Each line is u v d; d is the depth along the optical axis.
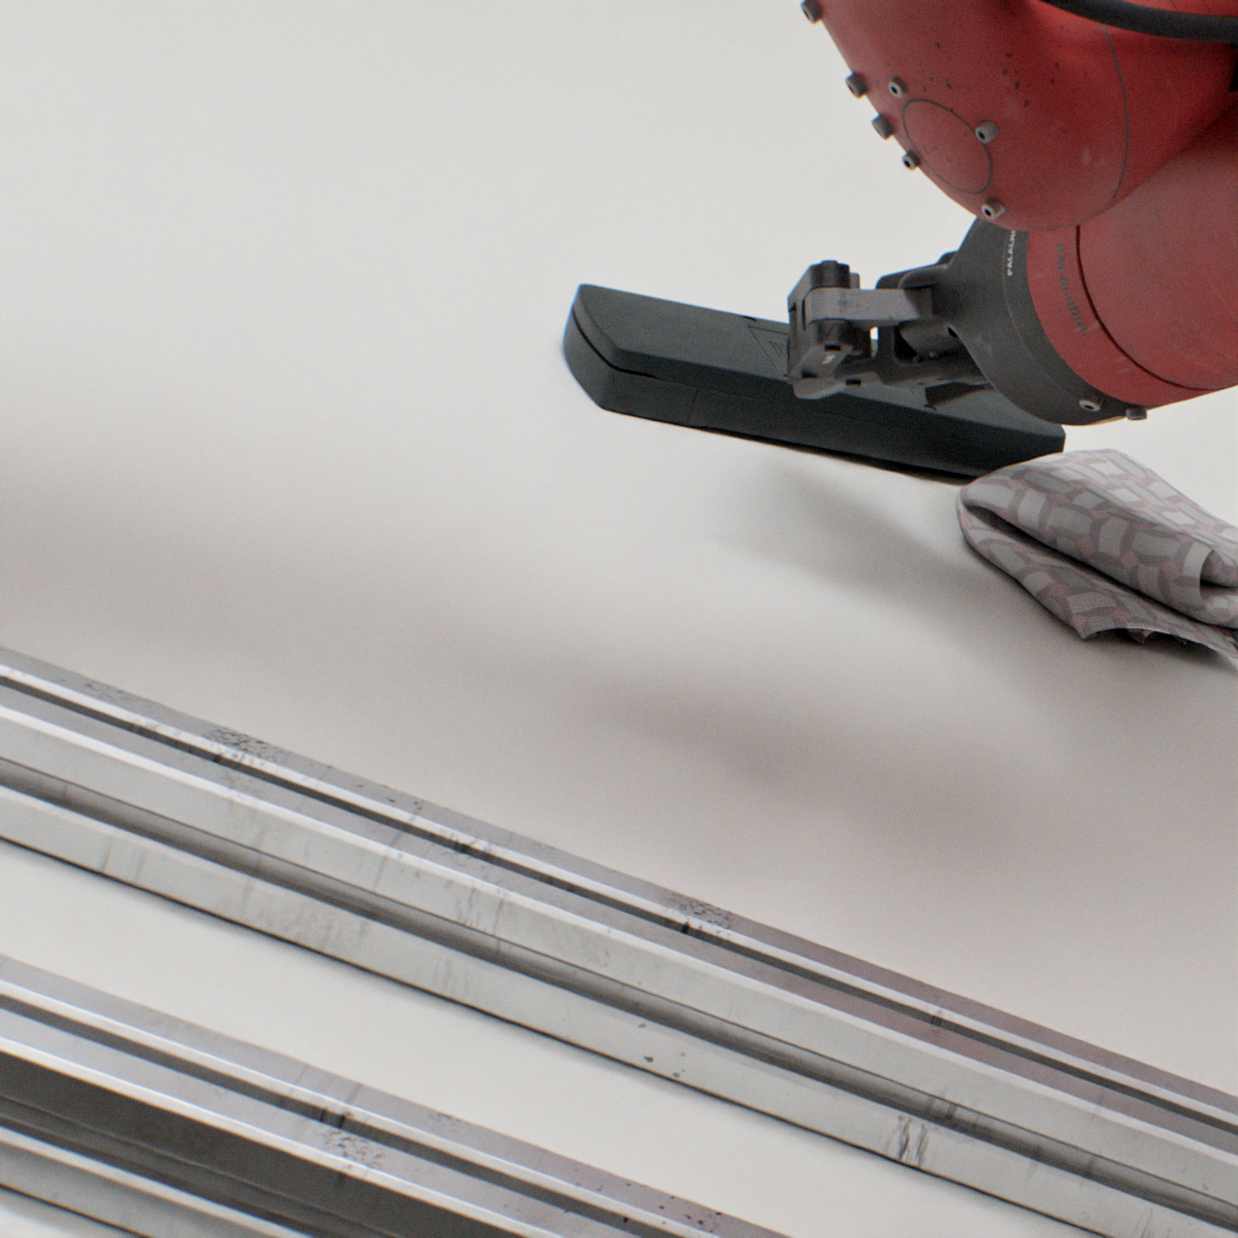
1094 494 1.124
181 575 0.889
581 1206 0.646
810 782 0.916
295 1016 0.722
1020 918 0.889
